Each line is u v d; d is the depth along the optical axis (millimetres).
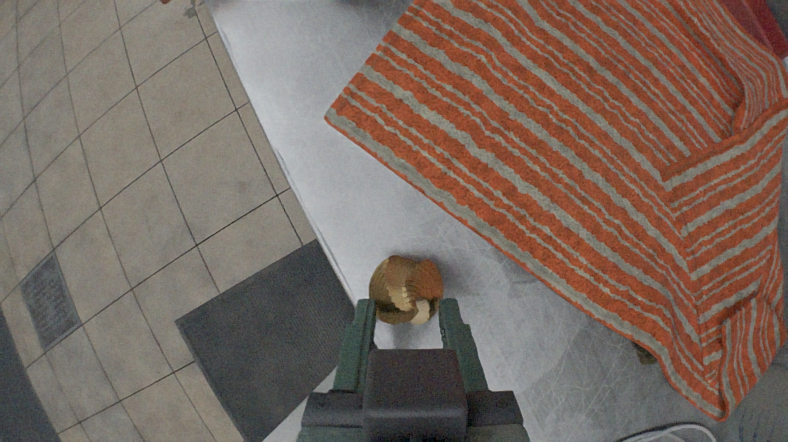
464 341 208
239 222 1170
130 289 1146
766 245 301
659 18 324
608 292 304
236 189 1173
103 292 1138
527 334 311
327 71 311
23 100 1137
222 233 1166
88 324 1130
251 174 1176
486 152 310
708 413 312
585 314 314
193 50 1179
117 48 1166
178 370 1145
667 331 285
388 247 309
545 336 312
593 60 318
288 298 1165
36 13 1148
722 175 317
